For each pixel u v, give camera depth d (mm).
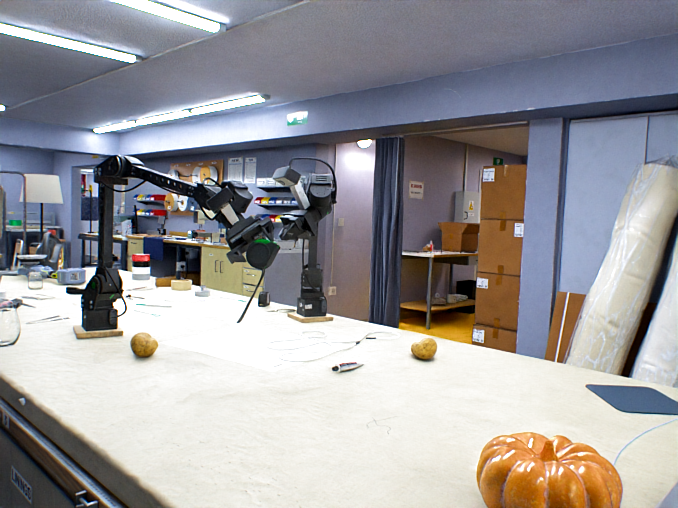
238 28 3222
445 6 2816
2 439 1420
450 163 7476
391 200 4917
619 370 3351
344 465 944
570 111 3679
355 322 2229
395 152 4828
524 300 4103
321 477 897
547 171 3961
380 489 864
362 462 957
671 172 3281
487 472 780
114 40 3595
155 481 863
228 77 4465
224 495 828
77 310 2265
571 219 3911
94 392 1269
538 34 3180
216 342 1795
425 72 4090
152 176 1667
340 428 1109
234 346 1750
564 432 1131
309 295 2208
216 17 3099
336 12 2955
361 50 3611
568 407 1287
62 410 1148
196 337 1855
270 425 1111
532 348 4067
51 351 1610
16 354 1564
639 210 3319
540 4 2745
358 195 6227
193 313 2295
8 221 10295
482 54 3599
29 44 3755
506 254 4313
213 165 6992
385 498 836
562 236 3959
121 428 1065
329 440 1047
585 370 1620
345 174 6055
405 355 1721
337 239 6039
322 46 3556
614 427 1170
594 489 727
